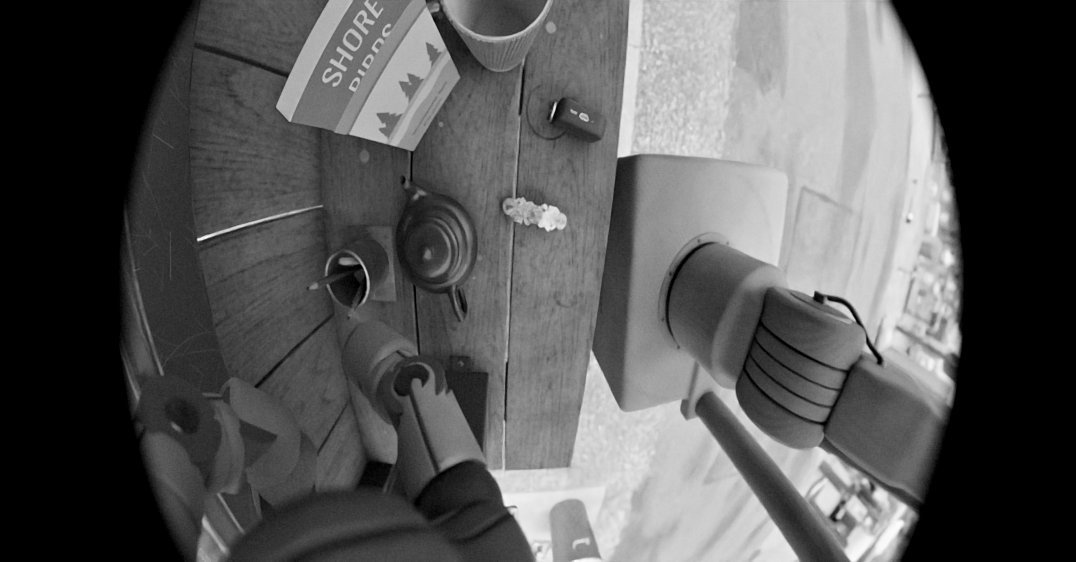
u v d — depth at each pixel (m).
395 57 0.152
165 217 0.055
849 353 0.150
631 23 1.025
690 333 0.319
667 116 1.178
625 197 0.354
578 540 1.523
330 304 0.329
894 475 0.099
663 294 0.371
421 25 0.153
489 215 0.332
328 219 0.301
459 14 0.213
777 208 0.358
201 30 0.077
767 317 0.221
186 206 0.066
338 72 0.113
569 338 0.398
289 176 0.226
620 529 2.147
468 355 0.384
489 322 0.374
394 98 0.186
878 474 0.113
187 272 0.070
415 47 0.165
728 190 0.341
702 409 0.424
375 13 0.108
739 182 0.339
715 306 0.276
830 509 4.615
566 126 0.286
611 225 0.417
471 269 0.301
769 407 0.203
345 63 0.113
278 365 0.225
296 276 0.254
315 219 0.284
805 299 0.195
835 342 0.155
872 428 0.124
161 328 0.054
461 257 0.287
